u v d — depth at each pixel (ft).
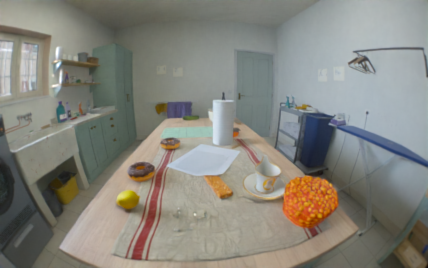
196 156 2.155
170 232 0.885
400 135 1.845
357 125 3.938
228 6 7.142
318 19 5.014
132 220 0.947
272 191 1.277
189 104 9.007
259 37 9.747
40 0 1.841
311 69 6.646
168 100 10.501
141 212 1.050
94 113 6.417
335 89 5.095
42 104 3.777
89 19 5.759
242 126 3.840
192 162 1.975
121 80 8.394
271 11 7.036
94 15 5.915
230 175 1.657
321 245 0.599
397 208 1.344
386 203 1.921
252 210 1.096
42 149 2.684
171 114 9.111
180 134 3.166
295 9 6.065
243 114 11.238
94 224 0.809
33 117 3.291
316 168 5.546
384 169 2.409
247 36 9.714
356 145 3.963
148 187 1.402
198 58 10.029
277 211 1.041
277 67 10.390
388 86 2.241
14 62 2.017
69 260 1.633
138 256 0.643
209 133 3.233
